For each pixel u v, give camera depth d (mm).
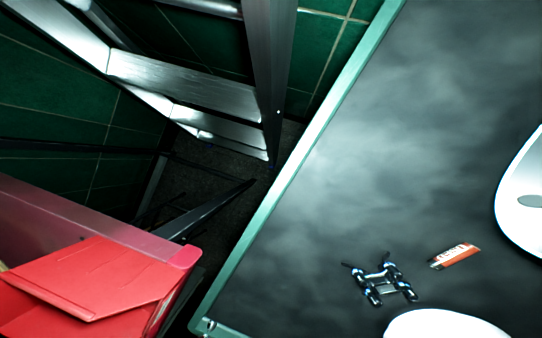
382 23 119
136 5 349
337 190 158
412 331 146
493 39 121
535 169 106
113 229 208
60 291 130
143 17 383
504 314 151
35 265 142
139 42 524
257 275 188
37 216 207
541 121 124
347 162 152
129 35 497
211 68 546
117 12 397
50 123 485
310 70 382
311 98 534
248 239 165
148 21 393
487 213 140
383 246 159
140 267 172
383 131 143
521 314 148
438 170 141
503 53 122
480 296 152
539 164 105
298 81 449
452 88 130
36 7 224
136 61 313
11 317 154
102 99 568
